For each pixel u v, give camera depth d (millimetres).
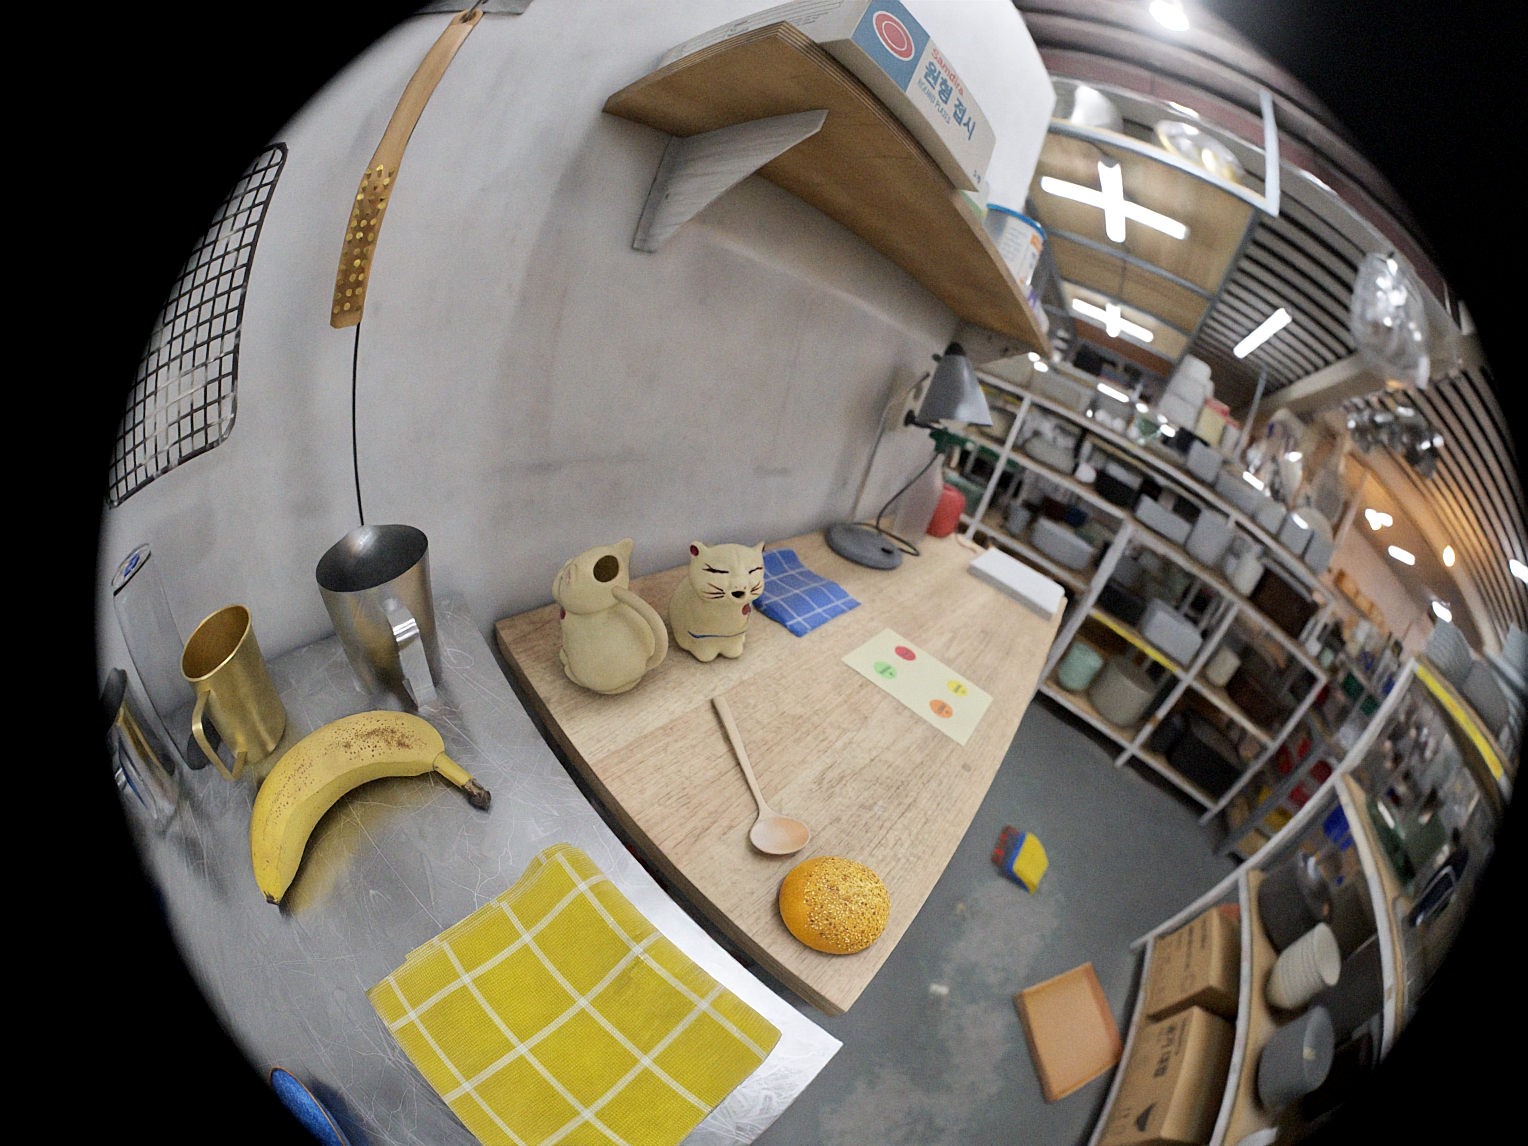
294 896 83
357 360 163
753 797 334
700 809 310
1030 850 1282
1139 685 1851
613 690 368
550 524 399
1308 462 1477
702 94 155
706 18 123
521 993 125
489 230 186
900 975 903
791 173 298
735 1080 123
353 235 85
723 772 345
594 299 298
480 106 93
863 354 641
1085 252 1297
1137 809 1643
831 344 573
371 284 137
